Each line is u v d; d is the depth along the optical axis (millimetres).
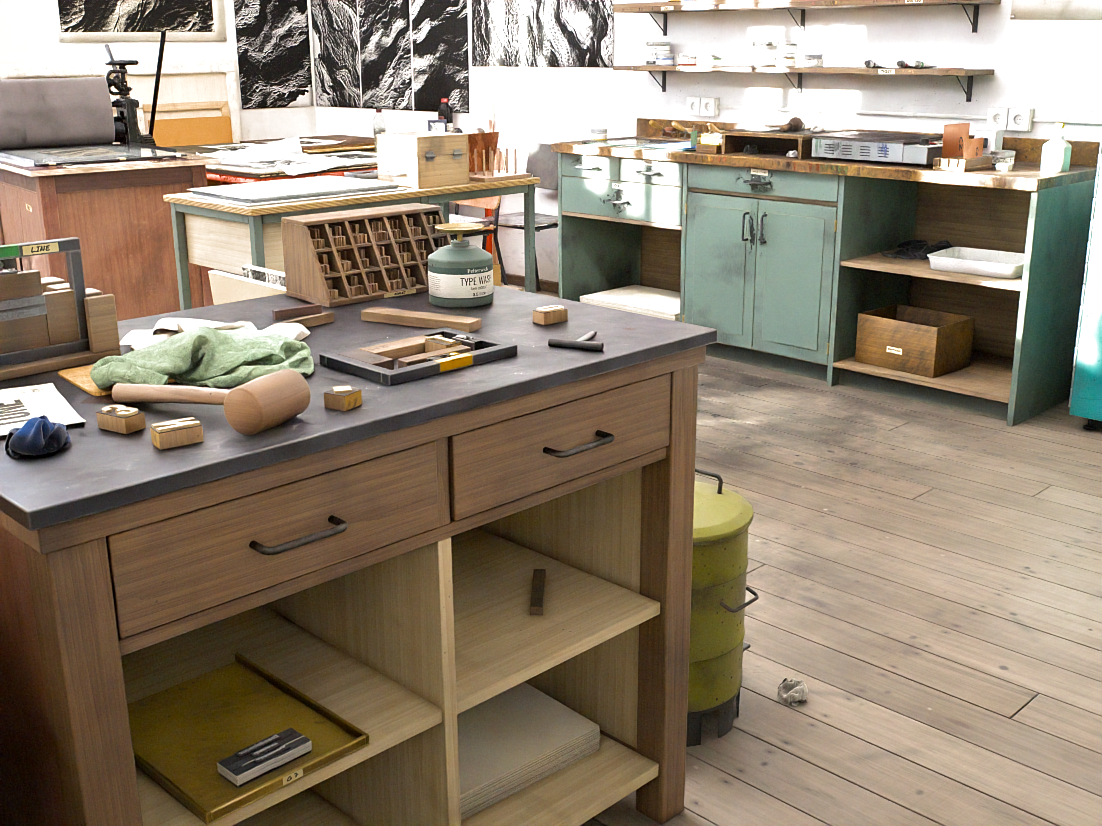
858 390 4811
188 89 7378
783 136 4801
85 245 4693
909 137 4580
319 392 1564
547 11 6365
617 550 2066
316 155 6491
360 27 7541
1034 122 4653
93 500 1211
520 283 6951
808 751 2346
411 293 2186
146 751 1577
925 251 4757
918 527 3437
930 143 4488
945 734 2399
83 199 4648
